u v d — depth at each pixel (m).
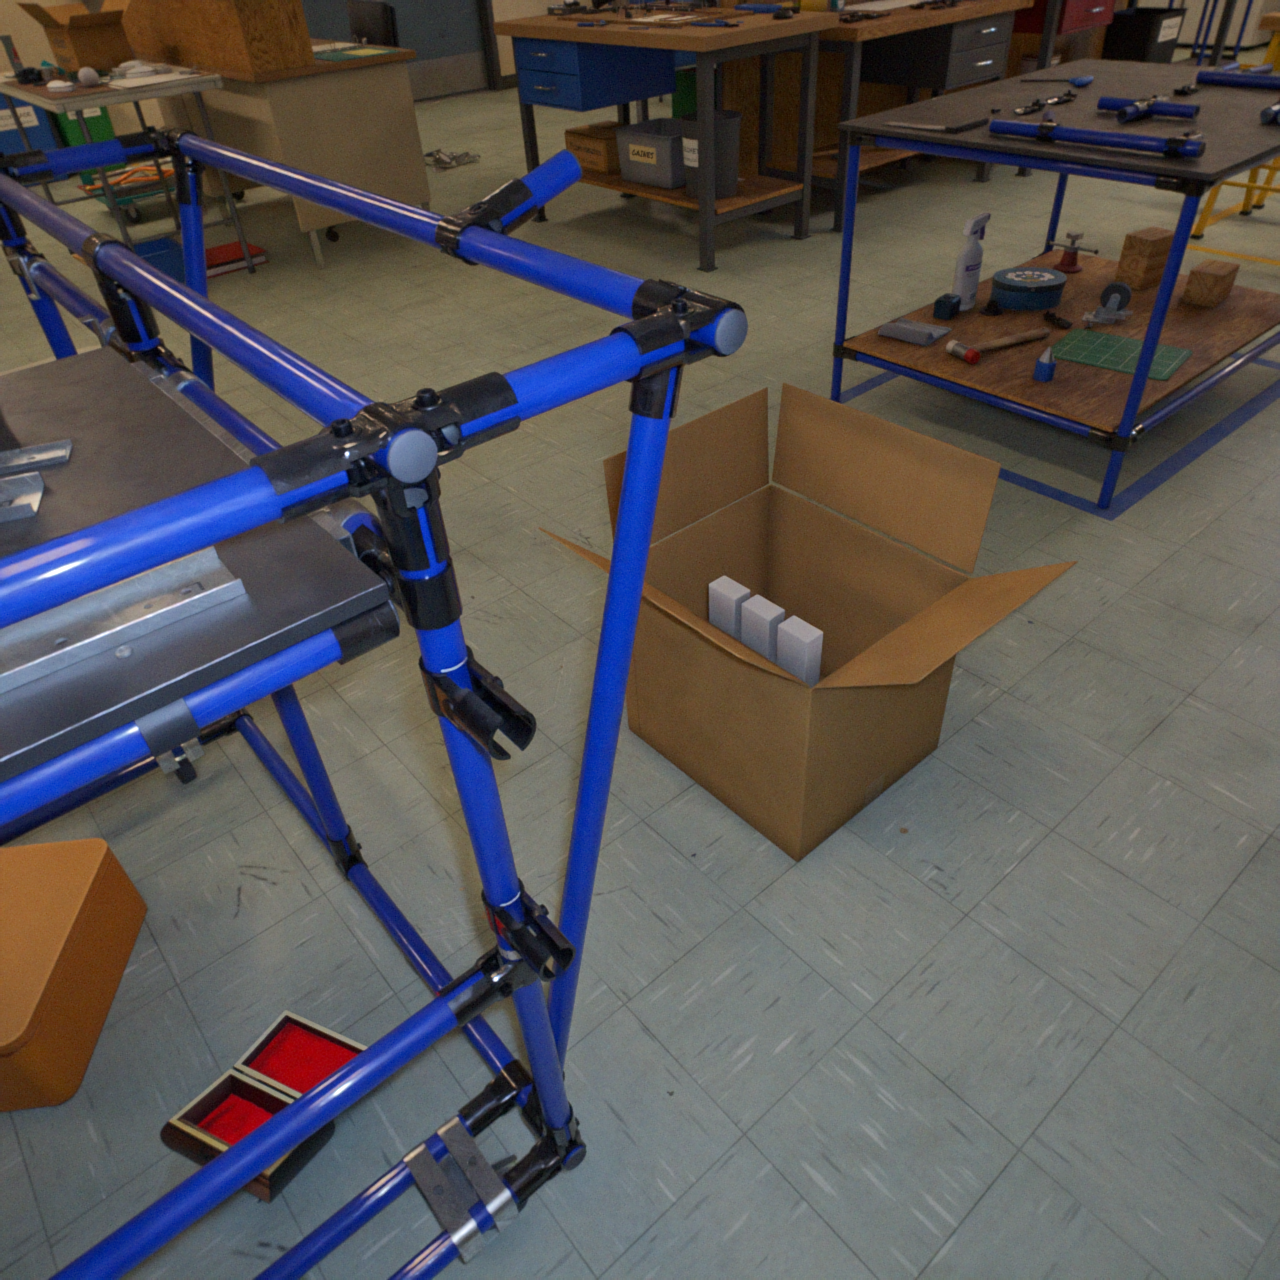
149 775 1.667
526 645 1.898
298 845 1.521
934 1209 1.054
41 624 0.488
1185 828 1.447
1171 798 1.495
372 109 3.857
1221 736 1.593
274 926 1.401
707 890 1.408
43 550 0.399
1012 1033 1.208
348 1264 1.044
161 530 0.420
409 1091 1.193
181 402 0.732
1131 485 2.249
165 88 3.479
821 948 1.320
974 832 1.464
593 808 0.813
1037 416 2.192
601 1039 1.233
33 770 0.434
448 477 2.479
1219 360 2.316
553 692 1.780
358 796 1.599
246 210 4.922
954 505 1.363
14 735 0.425
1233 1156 1.079
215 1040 1.263
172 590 0.509
